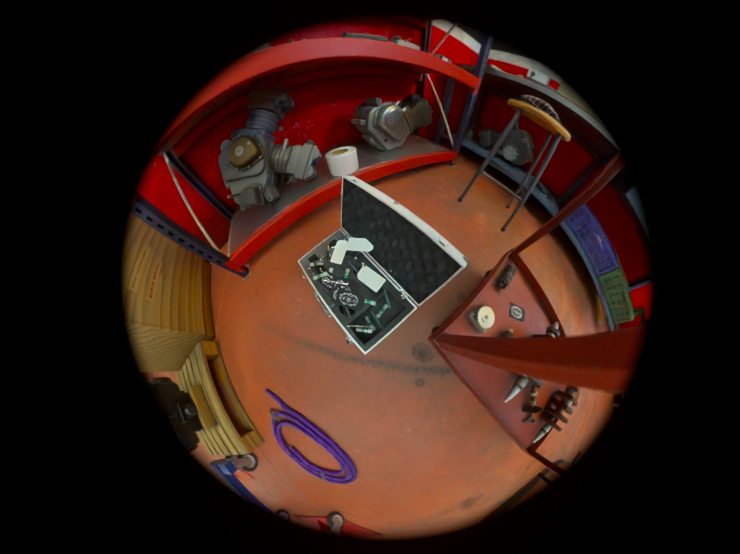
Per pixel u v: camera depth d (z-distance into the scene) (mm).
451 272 273
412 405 355
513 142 512
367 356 421
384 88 403
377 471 222
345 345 433
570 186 444
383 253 434
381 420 332
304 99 291
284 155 346
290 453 208
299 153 364
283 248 569
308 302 482
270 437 239
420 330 453
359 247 445
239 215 503
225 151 181
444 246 254
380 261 473
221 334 397
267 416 286
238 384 320
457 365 286
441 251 276
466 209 663
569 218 441
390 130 481
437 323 460
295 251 561
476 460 209
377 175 615
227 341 390
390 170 630
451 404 348
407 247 346
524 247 319
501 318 325
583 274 539
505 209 699
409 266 371
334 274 462
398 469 227
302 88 227
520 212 708
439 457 246
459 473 184
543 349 55
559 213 162
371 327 416
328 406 345
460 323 325
